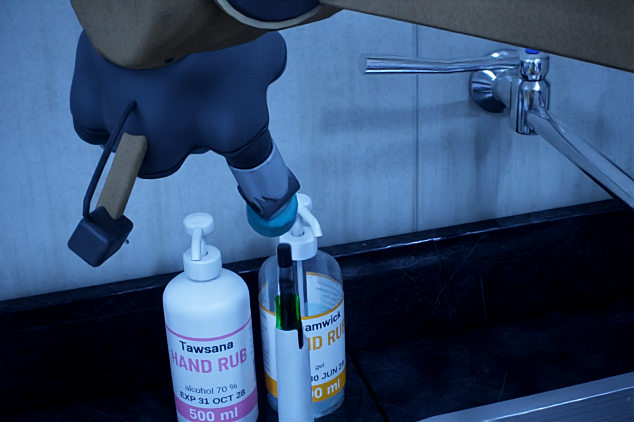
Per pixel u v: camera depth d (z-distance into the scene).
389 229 1.065
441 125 1.029
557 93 1.047
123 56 0.358
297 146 1.000
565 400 1.005
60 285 0.999
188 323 0.920
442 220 1.076
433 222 1.075
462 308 1.102
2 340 0.983
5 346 0.986
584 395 1.010
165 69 0.518
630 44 0.250
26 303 0.980
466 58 0.929
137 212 0.987
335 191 1.031
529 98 0.951
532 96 0.950
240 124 0.539
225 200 1.005
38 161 0.940
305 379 0.881
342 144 1.011
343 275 1.048
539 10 0.271
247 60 0.534
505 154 1.062
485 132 1.045
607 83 1.056
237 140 0.542
